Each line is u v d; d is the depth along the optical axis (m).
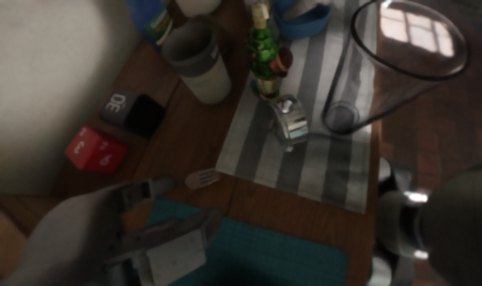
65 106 0.299
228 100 0.285
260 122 0.258
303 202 0.208
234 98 0.285
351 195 0.200
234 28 0.354
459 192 0.169
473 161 0.879
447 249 0.167
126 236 0.154
